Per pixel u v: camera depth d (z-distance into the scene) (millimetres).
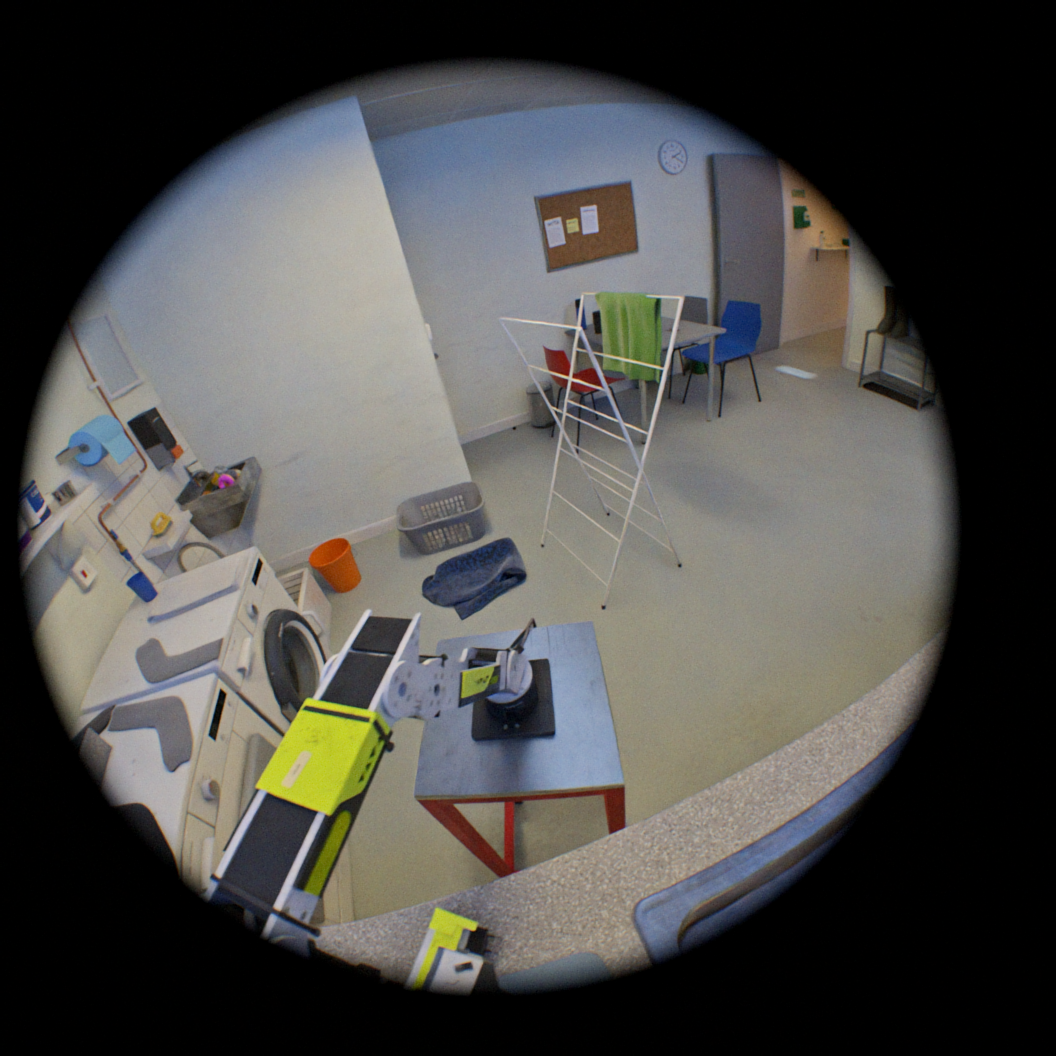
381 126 2293
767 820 477
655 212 3289
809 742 538
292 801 255
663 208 3284
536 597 2140
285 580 2276
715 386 3718
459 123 2615
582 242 3282
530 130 2744
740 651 1619
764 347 4114
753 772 532
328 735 287
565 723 669
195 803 777
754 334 3017
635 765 1380
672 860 474
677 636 1757
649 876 467
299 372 2306
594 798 1326
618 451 3153
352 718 294
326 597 2552
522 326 3554
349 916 1122
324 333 2235
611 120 2803
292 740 290
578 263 3360
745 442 2845
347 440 2592
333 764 268
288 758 278
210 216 1771
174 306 1938
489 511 2902
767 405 3210
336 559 2370
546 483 3024
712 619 1778
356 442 2614
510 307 3442
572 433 3591
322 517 2822
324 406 2445
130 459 1757
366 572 2664
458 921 256
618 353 1761
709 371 2975
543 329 3614
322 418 2479
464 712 728
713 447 2889
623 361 1734
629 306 1542
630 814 1257
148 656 1131
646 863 480
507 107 2506
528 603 2119
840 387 3191
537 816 1322
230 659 1131
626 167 3037
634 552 2235
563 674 744
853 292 3050
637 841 505
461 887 1189
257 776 991
